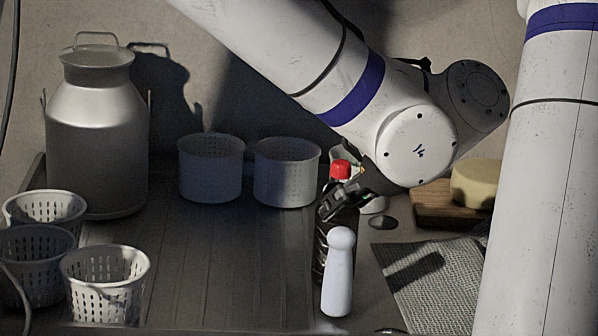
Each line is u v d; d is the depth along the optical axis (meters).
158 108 2.074
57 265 1.593
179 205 1.972
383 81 1.239
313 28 1.191
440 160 1.273
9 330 1.532
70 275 1.602
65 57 1.831
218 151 2.057
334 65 1.206
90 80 1.824
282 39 1.178
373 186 1.576
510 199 1.004
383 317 1.661
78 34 1.839
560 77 1.009
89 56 1.827
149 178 2.071
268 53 1.185
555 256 0.961
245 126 2.095
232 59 2.044
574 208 0.969
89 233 1.847
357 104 1.230
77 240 1.745
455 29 2.035
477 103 1.407
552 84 1.011
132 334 1.541
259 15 1.161
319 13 1.205
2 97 2.054
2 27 2.004
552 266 0.959
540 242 0.968
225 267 1.772
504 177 1.026
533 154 1.000
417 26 2.031
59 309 1.618
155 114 2.078
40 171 2.054
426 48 2.047
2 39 2.012
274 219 1.945
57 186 1.883
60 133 1.840
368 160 1.572
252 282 1.733
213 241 1.852
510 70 2.069
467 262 1.806
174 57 2.038
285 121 2.093
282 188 1.967
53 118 1.843
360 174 1.587
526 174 0.998
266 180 1.972
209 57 2.040
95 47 1.865
